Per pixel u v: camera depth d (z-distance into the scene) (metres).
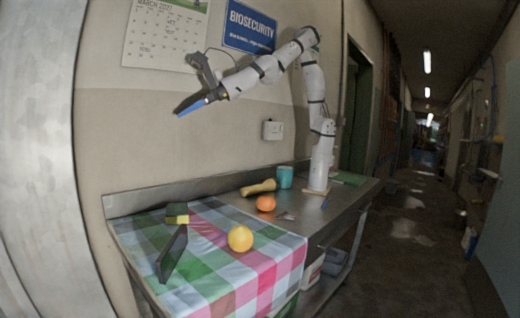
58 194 0.197
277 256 0.515
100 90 0.505
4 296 0.114
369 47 2.205
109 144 0.563
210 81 0.648
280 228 0.662
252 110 0.995
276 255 0.518
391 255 1.920
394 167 5.423
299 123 1.308
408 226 2.554
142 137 0.644
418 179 5.358
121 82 0.549
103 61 0.487
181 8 0.613
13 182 0.145
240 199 0.877
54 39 0.152
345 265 1.515
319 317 1.220
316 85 0.890
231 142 0.940
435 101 7.319
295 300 1.076
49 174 0.186
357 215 1.133
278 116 1.145
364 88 2.498
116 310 0.616
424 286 1.382
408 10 1.986
